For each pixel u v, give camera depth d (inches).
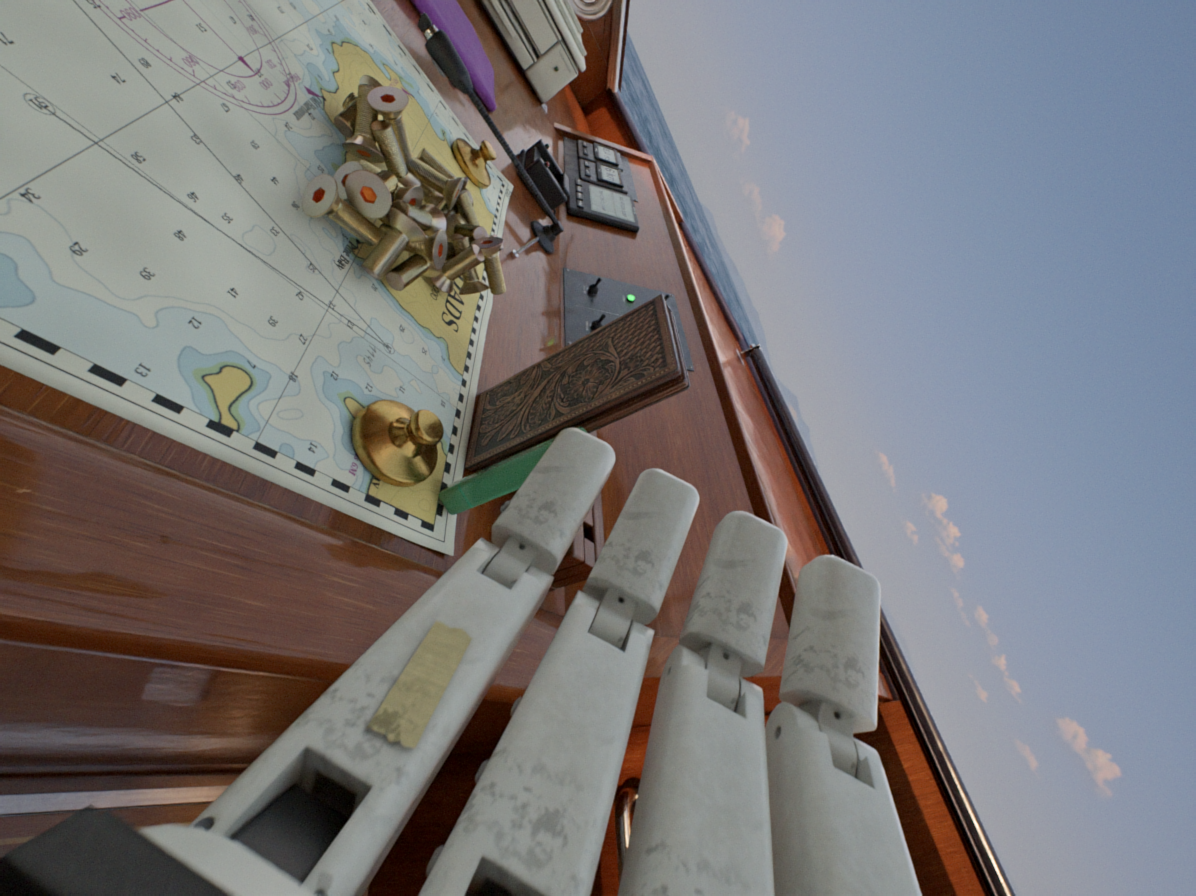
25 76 7.92
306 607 7.65
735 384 31.97
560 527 3.21
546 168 28.63
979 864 19.37
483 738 28.06
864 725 2.93
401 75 20.09
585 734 2.15
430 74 22.85
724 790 2.17
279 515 7.91
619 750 2.17
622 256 32.89
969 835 19.92
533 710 2.17
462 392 15.51
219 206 10.21
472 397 15.91
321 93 14.80
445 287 16.23
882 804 2.43
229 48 12.06
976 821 20.19
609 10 55.21
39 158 7.66
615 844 27.85
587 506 3.45
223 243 9.97
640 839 2.06
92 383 7.20
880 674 25.89
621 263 32.23
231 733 19.08
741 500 21.89
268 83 12.81
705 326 29.77
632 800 27.25
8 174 7.23
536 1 35.64
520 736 2.04
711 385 26.75
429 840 34.60
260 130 12.03
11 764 22.82
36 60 8.15
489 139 26.78
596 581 3.12
